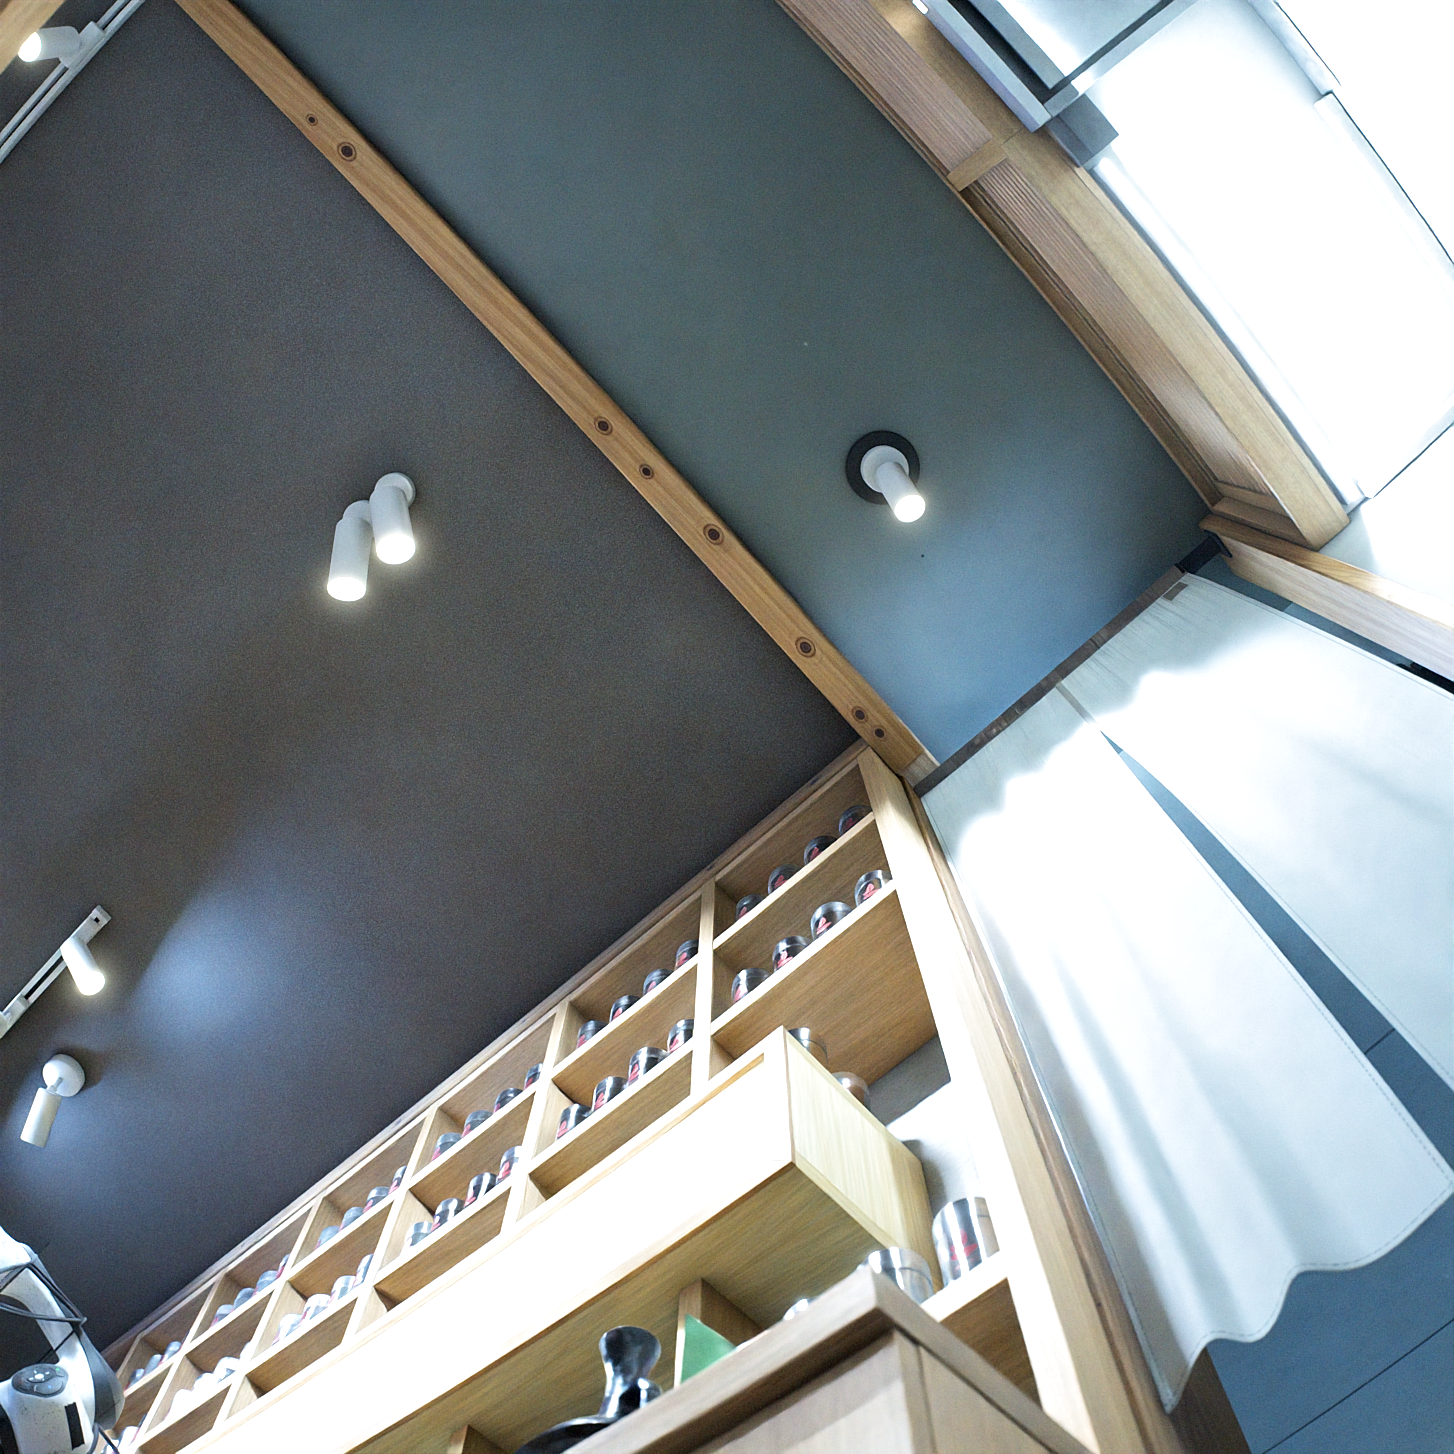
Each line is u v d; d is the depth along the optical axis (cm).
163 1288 264.4
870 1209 127.9
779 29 196.3
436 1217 194.3
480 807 232.1
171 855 235.6
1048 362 210.5
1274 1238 87.2
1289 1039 108.6
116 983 243.2
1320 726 147.4
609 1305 126.1
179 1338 258.1
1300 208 164.2
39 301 208.2
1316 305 167.8
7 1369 274.6
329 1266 218.2
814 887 197.1
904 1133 160.1
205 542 219.9
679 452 215.4
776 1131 127.7
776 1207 122.5
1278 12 151.6
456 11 195.6
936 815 212.1
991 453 214.7
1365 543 164.8
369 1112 249.6
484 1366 129.0
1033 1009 143.5
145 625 223.9
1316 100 159.8
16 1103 252.0
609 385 212.5
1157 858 150.3
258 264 207.1
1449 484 157.7
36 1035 247.2
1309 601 183.9
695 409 213.5
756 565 214.2
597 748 229.0
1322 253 165.7
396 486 209.4
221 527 219.2
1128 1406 83.0
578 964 240.0
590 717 227.5
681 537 213.3
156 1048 247.0
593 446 215.2
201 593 222.3
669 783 230.5
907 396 212.4
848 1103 146.2
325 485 217.2
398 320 209.8
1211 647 184.3
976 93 158.7
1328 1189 91.4
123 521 218.9
